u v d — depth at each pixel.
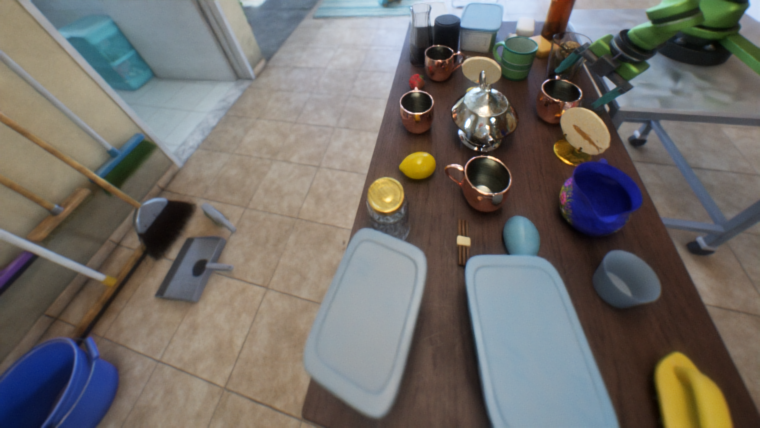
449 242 0.555
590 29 1.030
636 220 0.543
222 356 1.064
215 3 1.947
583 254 0.513
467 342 0.444
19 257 1.076
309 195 1.517
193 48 2.223
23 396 0.930
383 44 2.546
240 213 1.489
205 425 0.937
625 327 0.435
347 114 1.939
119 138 1.425
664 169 1.387
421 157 0.640
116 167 1.364
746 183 1.292
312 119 1.945
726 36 0.780
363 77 2.223
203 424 0.940
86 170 1.140
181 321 1.165
